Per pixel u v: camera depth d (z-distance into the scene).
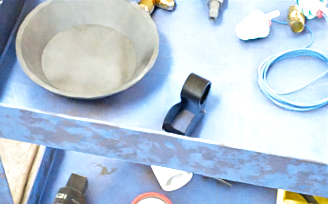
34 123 0.621
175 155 0.620
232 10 0.773
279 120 0.681
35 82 0.640
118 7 0.718
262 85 0.702
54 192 1.005
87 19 0.727
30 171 1.573
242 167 0.616
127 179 1.025
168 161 0.631
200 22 0.759
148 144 0.614
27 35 0.685
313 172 0.601
